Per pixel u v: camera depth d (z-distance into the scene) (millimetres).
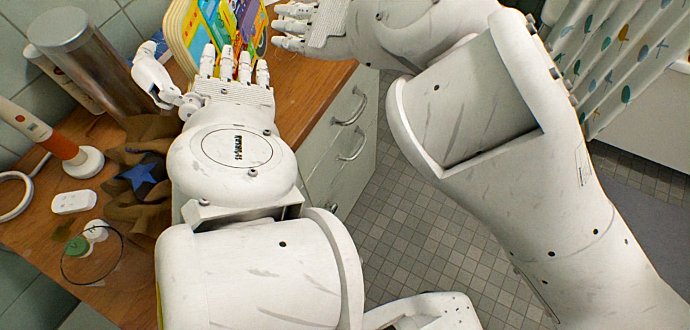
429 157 236
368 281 1317
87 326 751
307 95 657
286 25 432
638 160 1522
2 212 563
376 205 1454
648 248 1344
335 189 1006
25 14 536
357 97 834
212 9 488
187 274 152
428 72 234
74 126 637
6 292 695
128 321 486
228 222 208
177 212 217
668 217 1398
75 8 487
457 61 216
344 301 189
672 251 1337
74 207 552
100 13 629
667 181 1474
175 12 425
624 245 231
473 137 219
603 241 225
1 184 586
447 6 216
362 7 276
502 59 190
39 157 608
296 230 199
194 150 205
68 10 486
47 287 772
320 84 669
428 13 222
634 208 1417
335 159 887
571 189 214
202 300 150
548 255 233
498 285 1301
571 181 212
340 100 748
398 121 230
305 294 179
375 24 256
